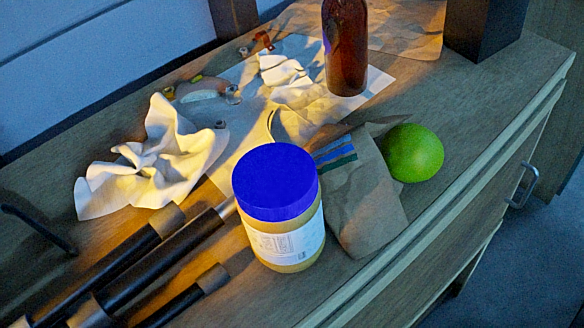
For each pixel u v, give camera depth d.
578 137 1.230
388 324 0.636
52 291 0.384
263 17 0.870
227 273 0.380
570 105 1.204
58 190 0.492
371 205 0.388
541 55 0.604
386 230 0.392
